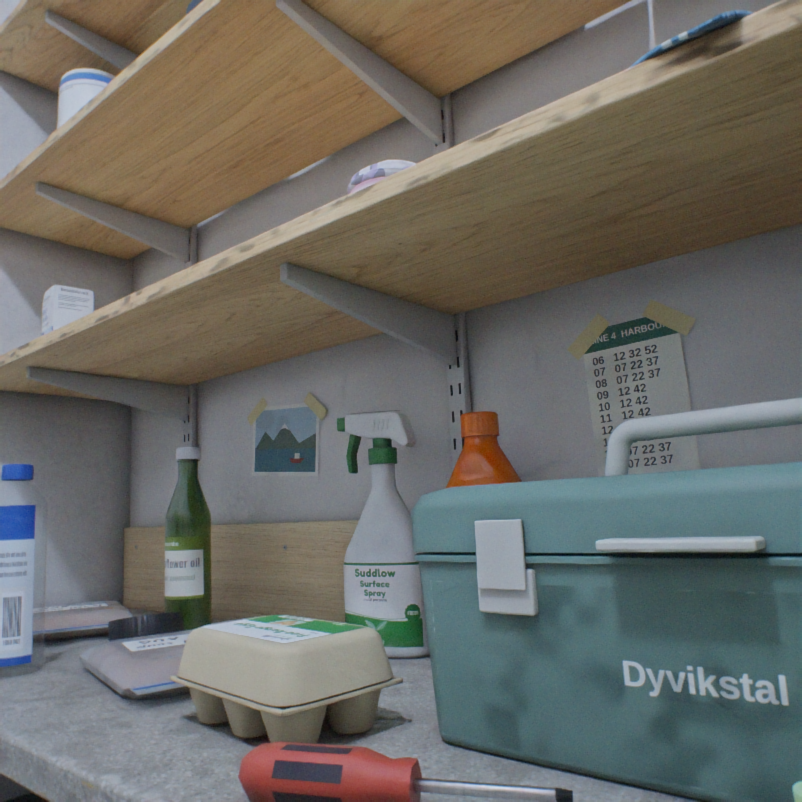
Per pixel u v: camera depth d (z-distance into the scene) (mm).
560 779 382
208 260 642
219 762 434
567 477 715
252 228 1111
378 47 755
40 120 1245
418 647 709
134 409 1300
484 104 830
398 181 493
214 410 1131
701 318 641
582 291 723
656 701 357
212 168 1002
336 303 657
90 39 1109
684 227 577
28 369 966
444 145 848
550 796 326
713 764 337
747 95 387
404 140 910
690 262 653
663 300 666
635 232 584
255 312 763
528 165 459
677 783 348
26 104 1229
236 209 1145
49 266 1223
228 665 474
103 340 848
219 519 1095
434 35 740
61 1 1044
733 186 503
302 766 358
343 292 667
